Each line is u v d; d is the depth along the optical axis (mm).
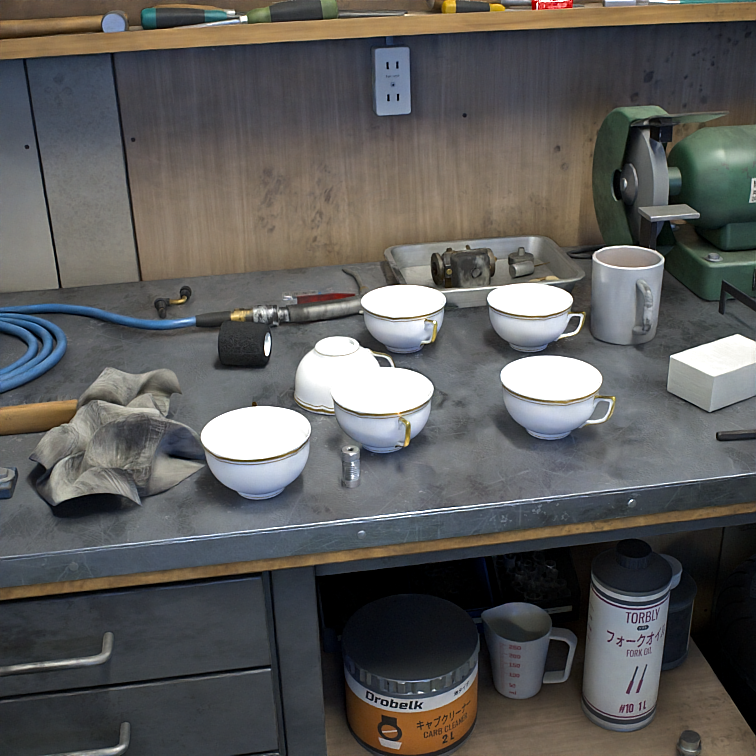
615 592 1110
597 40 1396
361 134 1402
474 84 1397
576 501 915
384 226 1461
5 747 946
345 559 905
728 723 1189
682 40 1414
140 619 909
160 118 1353
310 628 962
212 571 890
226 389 1121
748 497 943
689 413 1039
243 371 1160
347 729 1203
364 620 1193
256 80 1351
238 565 891
